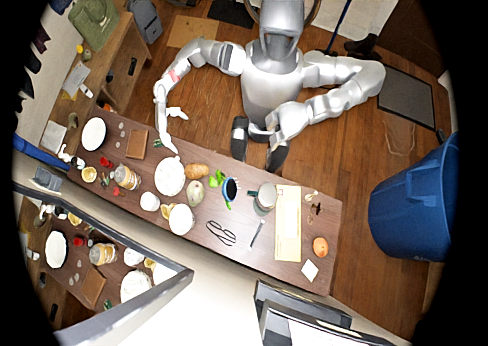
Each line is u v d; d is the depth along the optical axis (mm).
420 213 994
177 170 848
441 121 1746
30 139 1277
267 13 440
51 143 1314
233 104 1843
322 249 748
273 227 822
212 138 1777
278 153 1048
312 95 1838
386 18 1653
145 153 911
